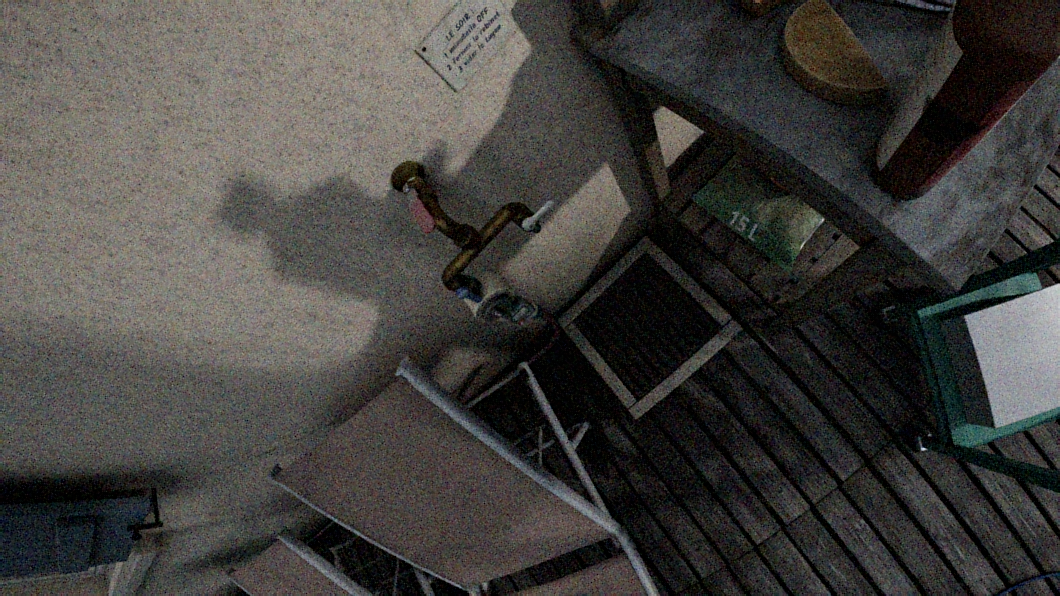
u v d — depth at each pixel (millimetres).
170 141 306
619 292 1131
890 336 751
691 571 880
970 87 118
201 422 635
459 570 872
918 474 636
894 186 220
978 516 516
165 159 314
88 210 289
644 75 397
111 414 477
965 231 194
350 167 463
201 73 283
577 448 1153
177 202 353
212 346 528
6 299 268
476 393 1416
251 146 366
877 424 725
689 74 353
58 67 195
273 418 774
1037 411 356
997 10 83
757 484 855
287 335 617
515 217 524
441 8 371
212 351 535
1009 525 468
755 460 875
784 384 882
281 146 388
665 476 993
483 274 628
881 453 703
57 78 200
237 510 1033
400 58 392
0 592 697
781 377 891
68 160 247
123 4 201
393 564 1423
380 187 515
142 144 289
